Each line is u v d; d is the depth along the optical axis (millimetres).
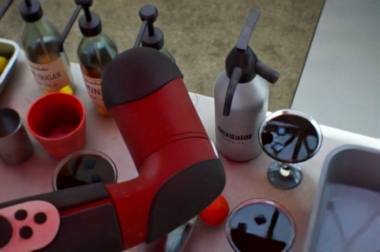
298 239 1189
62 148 1250
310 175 1257
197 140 699
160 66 730
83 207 644
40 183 1276
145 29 1080
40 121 1289
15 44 1402
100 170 1134
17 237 614
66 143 1236
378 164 1141
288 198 1233
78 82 1402
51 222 625
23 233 615
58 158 1301
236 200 1236
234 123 1171
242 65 1075
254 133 1205
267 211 1077
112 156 1301
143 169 695
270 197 1236
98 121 1347
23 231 616
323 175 1103
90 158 1147
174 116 706
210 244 1192
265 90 1143
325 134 1304
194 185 675
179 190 666
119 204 648
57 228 625
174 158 680
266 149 1140
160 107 710
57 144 1231
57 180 1127
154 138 696
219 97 1144
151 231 663
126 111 722
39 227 621
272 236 1053
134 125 713
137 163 711
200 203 687
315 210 1070
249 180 1257
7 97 1390
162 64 733
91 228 634
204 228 1209
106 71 742
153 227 661
